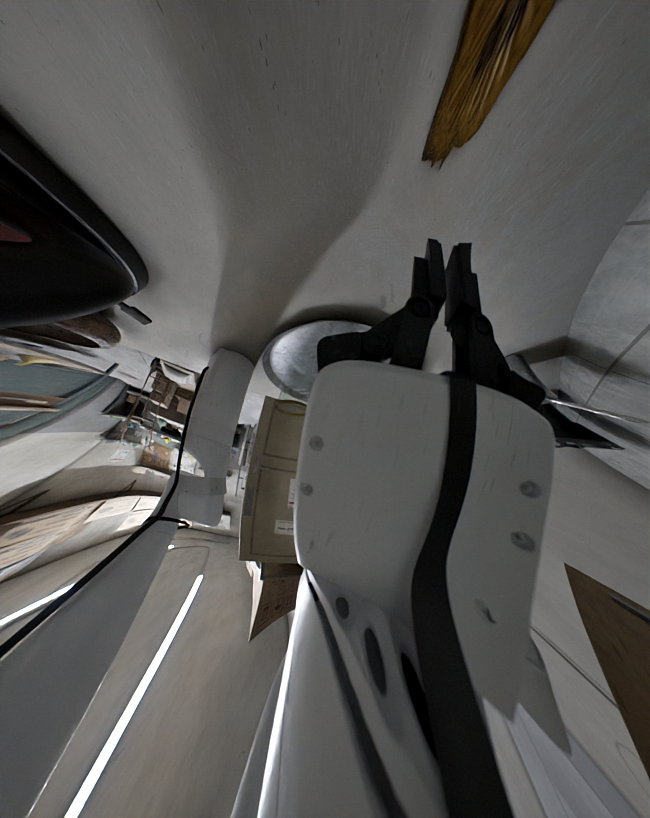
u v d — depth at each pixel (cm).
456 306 6.5
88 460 271.2
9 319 9.1
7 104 11.5
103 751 124.3
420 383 5.7
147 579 16.2
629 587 43.9
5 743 12.7
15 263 9.3
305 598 5.9
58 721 13.4
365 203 10.8
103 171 11.8
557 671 48.5
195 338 30.1
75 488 260.5
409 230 12.2
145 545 16.3
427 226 11.4
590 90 8.9
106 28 9.1
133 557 15.6
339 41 7.9
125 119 10.2
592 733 47.2
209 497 22.9
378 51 7.9
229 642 143.5
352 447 6.0
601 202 11.1
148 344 31.1
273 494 159.3
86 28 9.3
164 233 13.4
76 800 118.7
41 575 231.2
